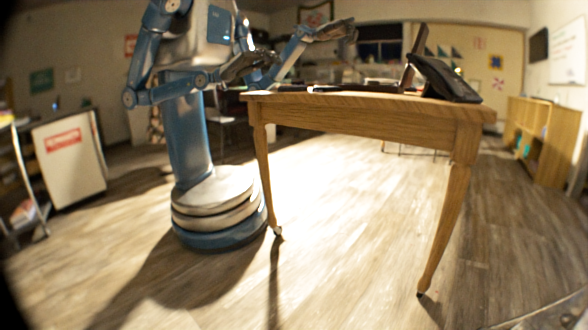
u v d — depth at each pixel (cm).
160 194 131.4
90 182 94.5
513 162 209.1
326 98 59.0
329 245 101.6
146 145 258.1
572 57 118.8
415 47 59.7
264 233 107.4
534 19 205.8
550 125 133.1
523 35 252.5
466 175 47.3
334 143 274.5
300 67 503.3
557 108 125.4
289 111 73.5
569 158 126.3
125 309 39.8
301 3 433.8
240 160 211.2
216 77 67.4
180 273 69.7
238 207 94.4
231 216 89.3
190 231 82.5
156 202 120.1
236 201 93.3
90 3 125.5
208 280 70.6
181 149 88.6
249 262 85.7
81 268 42.5
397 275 81.7
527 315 28.5
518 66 276.3
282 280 78.1
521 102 221.7
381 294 72.3
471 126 43.3
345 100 56.1
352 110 60.8
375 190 158.0
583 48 95.9
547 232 88.9
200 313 53.9
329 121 65.9
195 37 65.8
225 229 88.5
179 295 58.5
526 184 153.7
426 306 64.2
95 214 85.4
